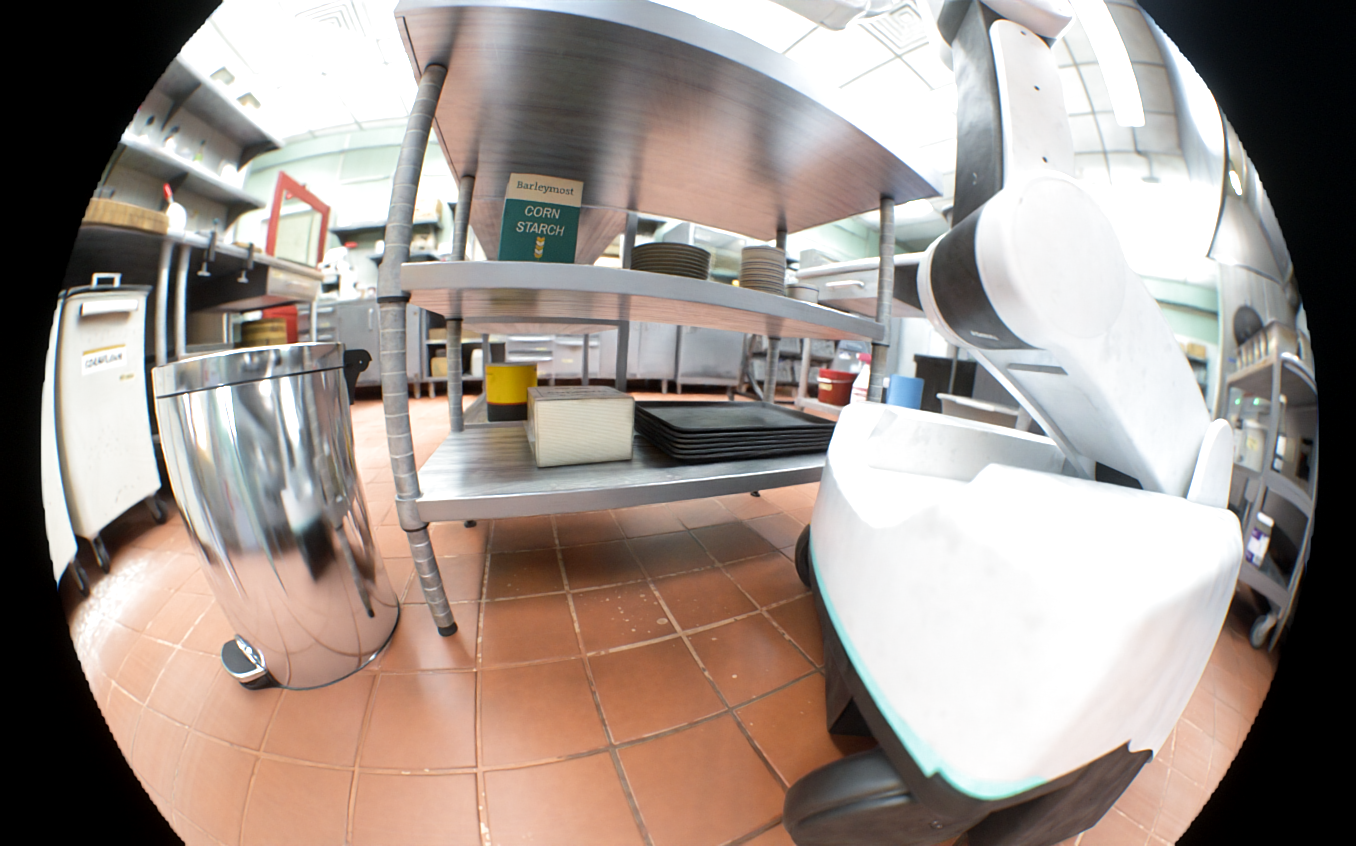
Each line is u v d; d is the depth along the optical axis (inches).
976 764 3.45
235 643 7.86
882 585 7.65
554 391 22.73
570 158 20.47
